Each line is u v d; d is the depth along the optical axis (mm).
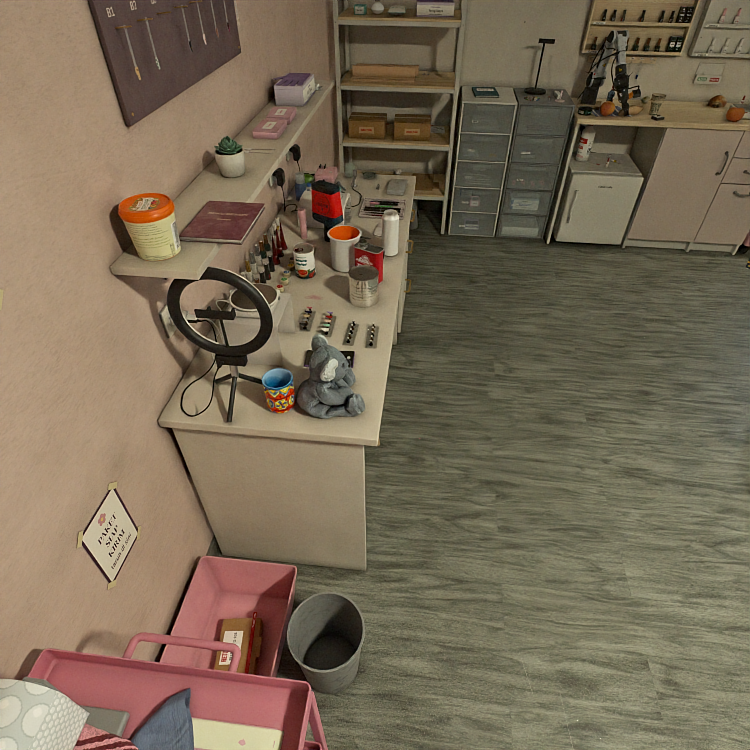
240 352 1305
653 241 3634
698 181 3273
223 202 1332
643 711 1538
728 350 2807
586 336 2893
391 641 1682
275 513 1665
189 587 1608
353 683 1590
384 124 3367
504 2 3147
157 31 1209
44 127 903
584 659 1644
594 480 2161
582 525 2003
